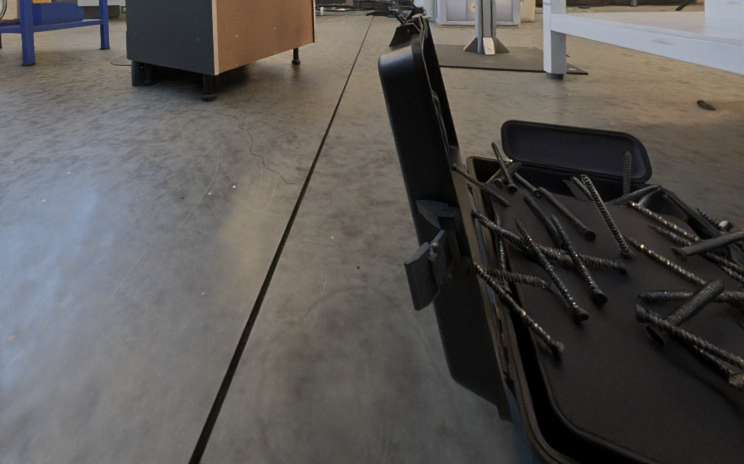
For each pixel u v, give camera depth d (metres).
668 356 0.216
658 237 0.316
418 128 0.201
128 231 0.419
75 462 0.211
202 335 0.288
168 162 0.590
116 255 0.380
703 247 0.288
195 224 0.428
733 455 0.170
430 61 0.512
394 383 0.248
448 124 0.505
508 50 1.417
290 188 0.500
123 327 0.297
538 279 0.250
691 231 0.322
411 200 0.208
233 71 1.275
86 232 0.420
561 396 0.197
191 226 0.424
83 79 1.223
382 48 1.675
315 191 0.491
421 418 0.228
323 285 0.333
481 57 1.346
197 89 1.045
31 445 0.220
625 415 0.187
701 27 0.617
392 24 2.818
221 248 0.386
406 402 0.237
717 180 0.487
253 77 1.174
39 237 0.413
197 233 0.412
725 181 0.484
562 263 0.290
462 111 0.789
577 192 0.407
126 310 0.313
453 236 0.185
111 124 0.777
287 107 0.855
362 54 1.534
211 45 0.861
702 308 0.246
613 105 0.797
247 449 0.215
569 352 0.220
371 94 0.940
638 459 0.170
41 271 0.361
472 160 0.491
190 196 0.488
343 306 0.310
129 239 0.405
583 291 0.263
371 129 0.703
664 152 0.571
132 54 1.099
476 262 0.291
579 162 0.447
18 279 0.352
